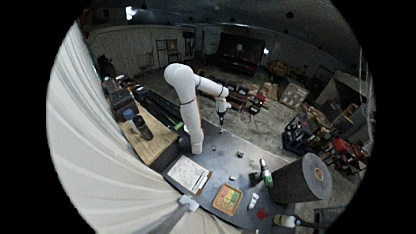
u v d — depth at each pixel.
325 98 4.411
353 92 2.701
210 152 0.821
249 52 4.088
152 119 0.692
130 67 3.920
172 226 0.074
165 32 4.506
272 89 4.518
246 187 0.604
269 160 0.786
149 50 4.376
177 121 1.055
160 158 0.542
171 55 5.491
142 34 3.495
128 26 2.664
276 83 4.955
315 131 1.330
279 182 0.493
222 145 0.888
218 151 0.836
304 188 0.302
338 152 1.054
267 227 0.359
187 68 0.277
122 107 0.559
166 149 0.567
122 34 2.677
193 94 0.358
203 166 0.717
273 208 0.461
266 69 9.809
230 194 0.557
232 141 0.932
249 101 3.410
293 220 0.274
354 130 1.698
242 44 4.015
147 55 4.443
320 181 0.287
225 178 0.656
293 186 0.373
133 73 4.249
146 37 3.777
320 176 0.319
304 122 1.577
